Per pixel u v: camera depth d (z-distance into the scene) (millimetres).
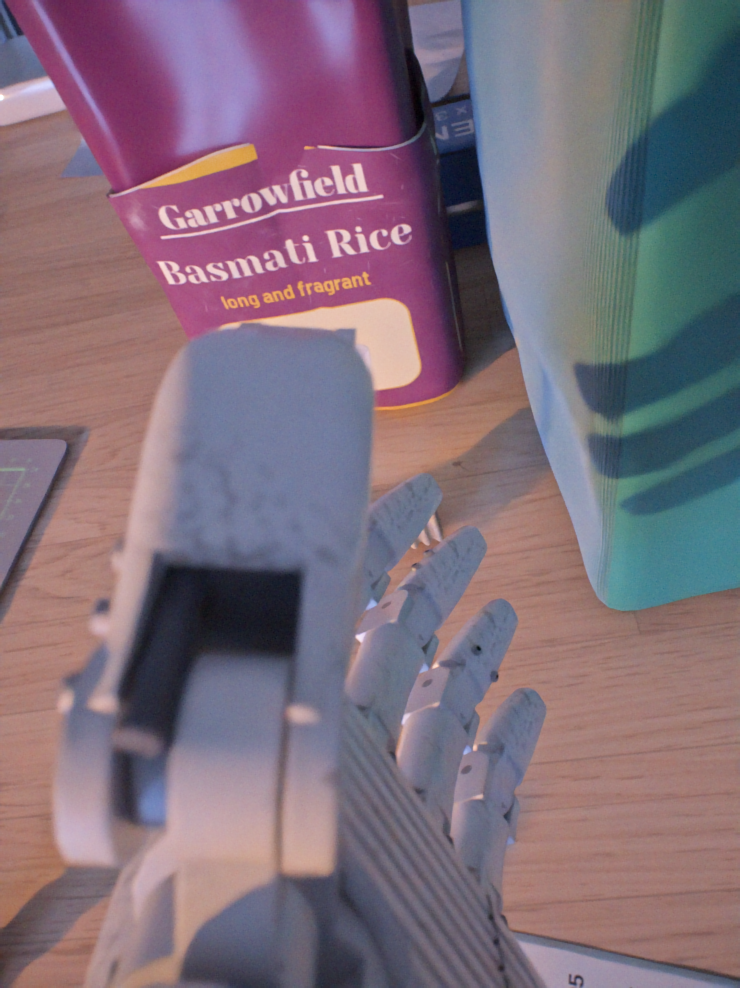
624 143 138
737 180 142
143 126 252
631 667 265
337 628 52
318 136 251
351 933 67
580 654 271
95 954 71
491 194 281
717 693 253
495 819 157
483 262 409
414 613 169
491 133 263
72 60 234
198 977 51
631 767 246
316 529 54
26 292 493
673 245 149
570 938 222
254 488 55
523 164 232
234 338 66
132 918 69
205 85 242
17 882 268
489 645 183
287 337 67
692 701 254
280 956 53
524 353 311
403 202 268
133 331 442
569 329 204
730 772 239
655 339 168
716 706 251
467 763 171
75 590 339
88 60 235
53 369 438
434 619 175
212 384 60
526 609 286
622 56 130
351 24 223
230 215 272
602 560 252
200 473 55
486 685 178
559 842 238
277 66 234
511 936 102
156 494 55
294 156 257
